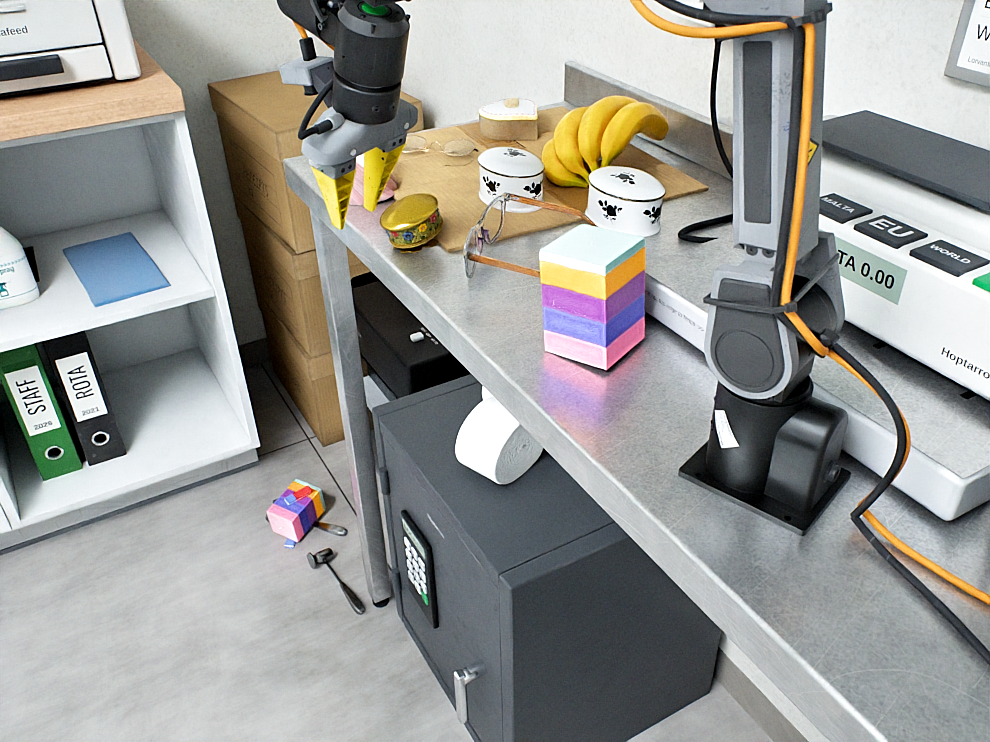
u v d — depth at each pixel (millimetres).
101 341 2121
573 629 1198
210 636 1644
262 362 2394
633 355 787
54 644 1638
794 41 465
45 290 1721
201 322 2055
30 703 1536
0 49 1381
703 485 639
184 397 2074
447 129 1276
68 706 1529
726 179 1115
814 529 605
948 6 821
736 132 519
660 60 1190
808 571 574
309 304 1876
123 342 2151
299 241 1786
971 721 484
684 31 468
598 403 728
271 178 1770
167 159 1736
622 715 1397
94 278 1750
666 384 749
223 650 1618
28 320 1627
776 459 606
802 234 533
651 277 815
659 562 626
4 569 1794
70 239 1907
